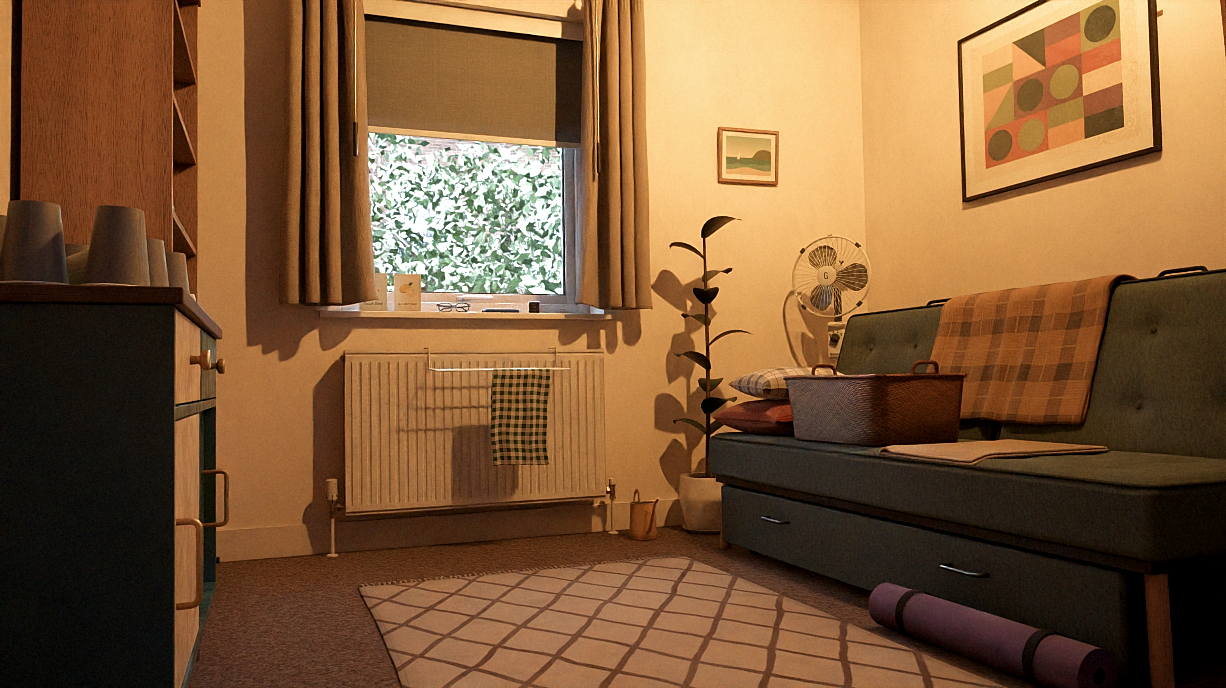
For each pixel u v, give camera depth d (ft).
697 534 11.840
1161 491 5.439
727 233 13.141
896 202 13.310
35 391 3.831
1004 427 8.597
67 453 3.863
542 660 6.537
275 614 8.057
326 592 8.880
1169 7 9.254
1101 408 7.666
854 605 8.032
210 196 10.684
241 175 10.816
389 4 11.660
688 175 12.954
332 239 10.552
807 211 13.647
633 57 12.201
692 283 12.904
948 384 8.343
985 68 11.582
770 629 7.247
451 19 11.943
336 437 11.078
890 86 13.435
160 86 7.030
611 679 6.100
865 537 8.042
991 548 6.631
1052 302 8.432
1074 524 5.904
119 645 3.902
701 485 11.787
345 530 11.022
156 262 4.943
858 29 14.124
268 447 10.795
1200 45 8.945
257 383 10.782
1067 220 10.446
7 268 3.892
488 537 11.648
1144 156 9.522
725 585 8.812
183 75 9.155
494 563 10.165
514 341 11.931
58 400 3.860
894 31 13.346
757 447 9.773
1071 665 5.502
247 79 10.886
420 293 11.417
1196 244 8.988
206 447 6.895
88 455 3.891
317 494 10.971
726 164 13.120
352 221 10.774
